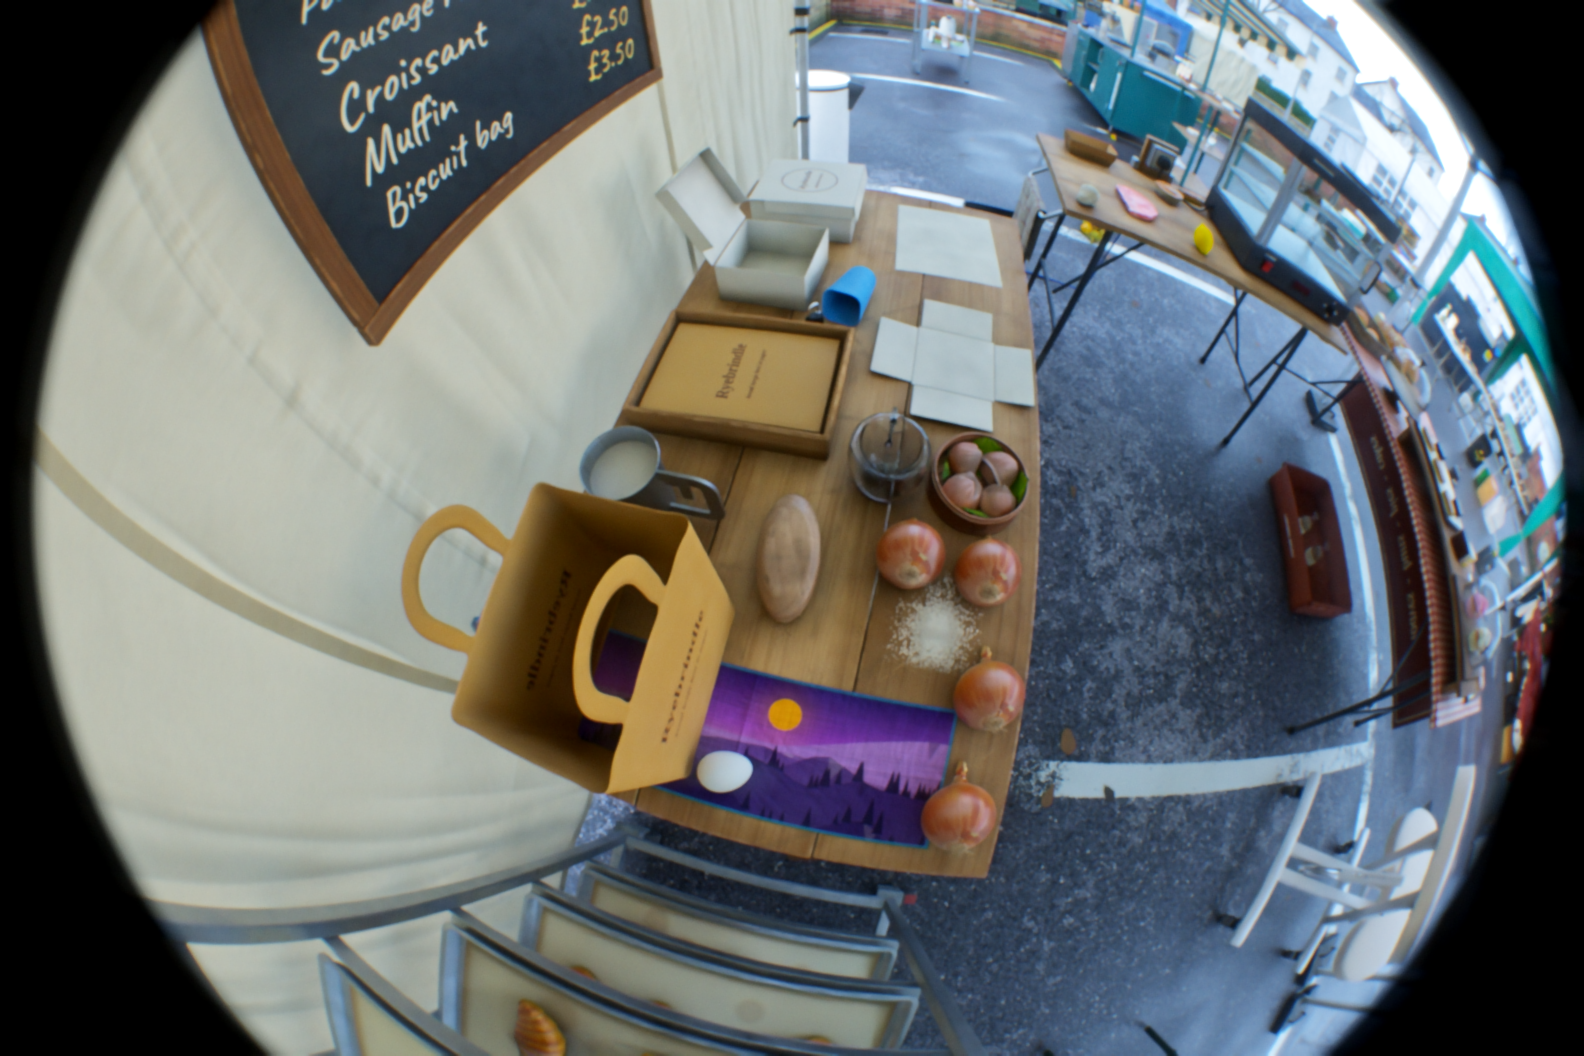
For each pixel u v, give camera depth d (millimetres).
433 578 505
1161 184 1066
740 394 669
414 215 293
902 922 709
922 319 772
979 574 516
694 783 485
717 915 686
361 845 312
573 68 391
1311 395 1613
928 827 413
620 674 541
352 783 325
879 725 511
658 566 507
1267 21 993
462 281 432
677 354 707
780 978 491
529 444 644
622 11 403
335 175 192
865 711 519
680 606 378
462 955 317
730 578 594
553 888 545
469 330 469
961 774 468
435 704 505
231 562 211
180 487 150
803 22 1095
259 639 240
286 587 279
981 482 632
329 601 337
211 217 111
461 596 563
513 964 312
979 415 680
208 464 179
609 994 315
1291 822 766
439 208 318
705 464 664
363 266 261
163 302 94
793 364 690
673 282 1000
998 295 810
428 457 468
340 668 347
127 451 86
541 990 311
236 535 217
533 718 416
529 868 541
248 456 225
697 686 468
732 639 561
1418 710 573
